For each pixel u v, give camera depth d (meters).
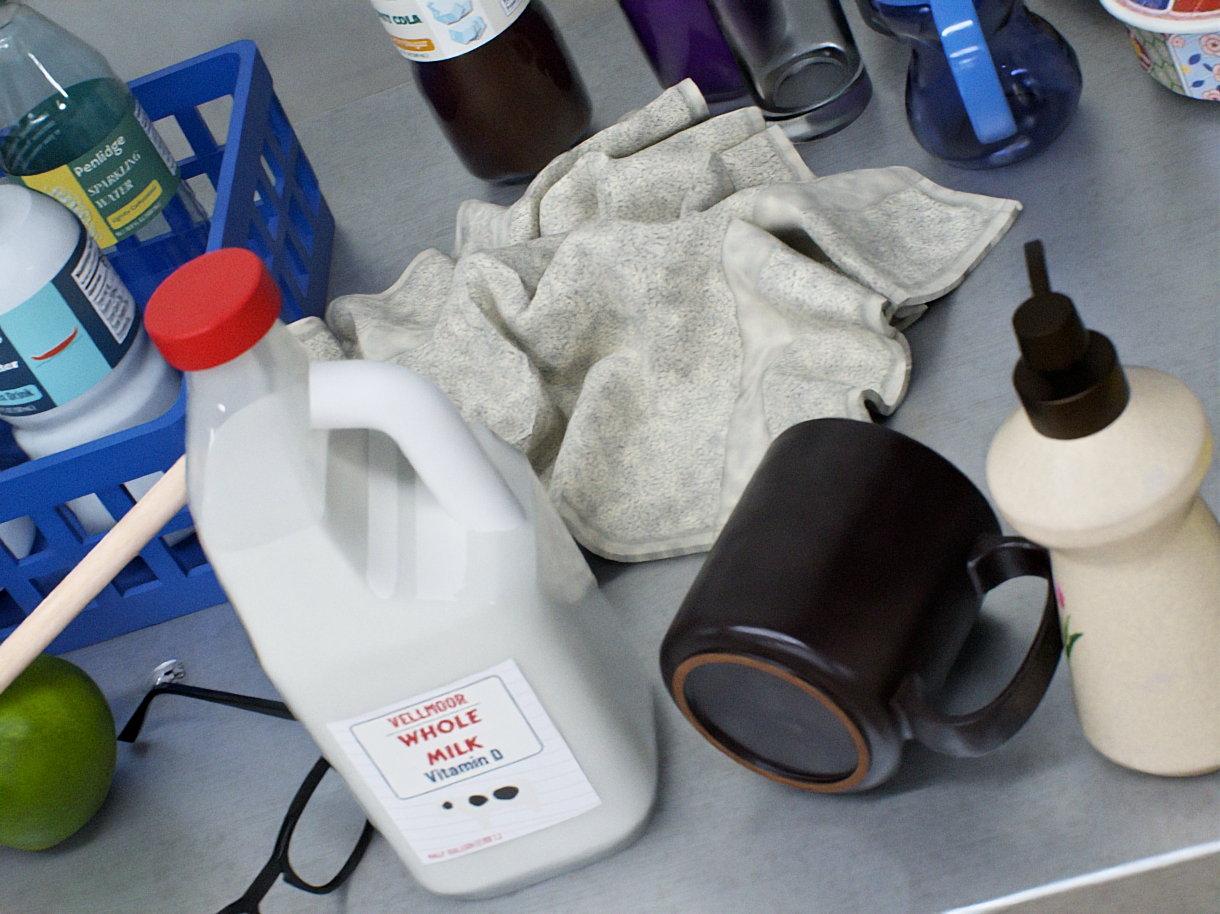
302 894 0.970
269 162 1.227
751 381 1.062
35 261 1.055
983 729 0.837
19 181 1.169
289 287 1.197
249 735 1.045
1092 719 0.844
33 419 1.090
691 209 1.080
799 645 0.841
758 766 0.901
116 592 1.105
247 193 1.168
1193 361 0.982
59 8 1.398
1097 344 0.772
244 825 1.009
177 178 1.199
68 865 1.033
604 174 1.118
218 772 1.037
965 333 1.045
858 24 1.231
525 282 1.089
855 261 1.041
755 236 1.047
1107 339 0.772
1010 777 0.876
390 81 1.428
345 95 1.434
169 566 1.095
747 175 1.157
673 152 1.167
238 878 0.990
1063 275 1.046
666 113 1.174
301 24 1.405
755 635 0.845
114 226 1.179
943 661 0.875
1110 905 0.841
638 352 1.084
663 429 1.070
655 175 1.110
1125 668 0.816
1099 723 0.841
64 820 1.016
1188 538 0.795
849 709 0.847
